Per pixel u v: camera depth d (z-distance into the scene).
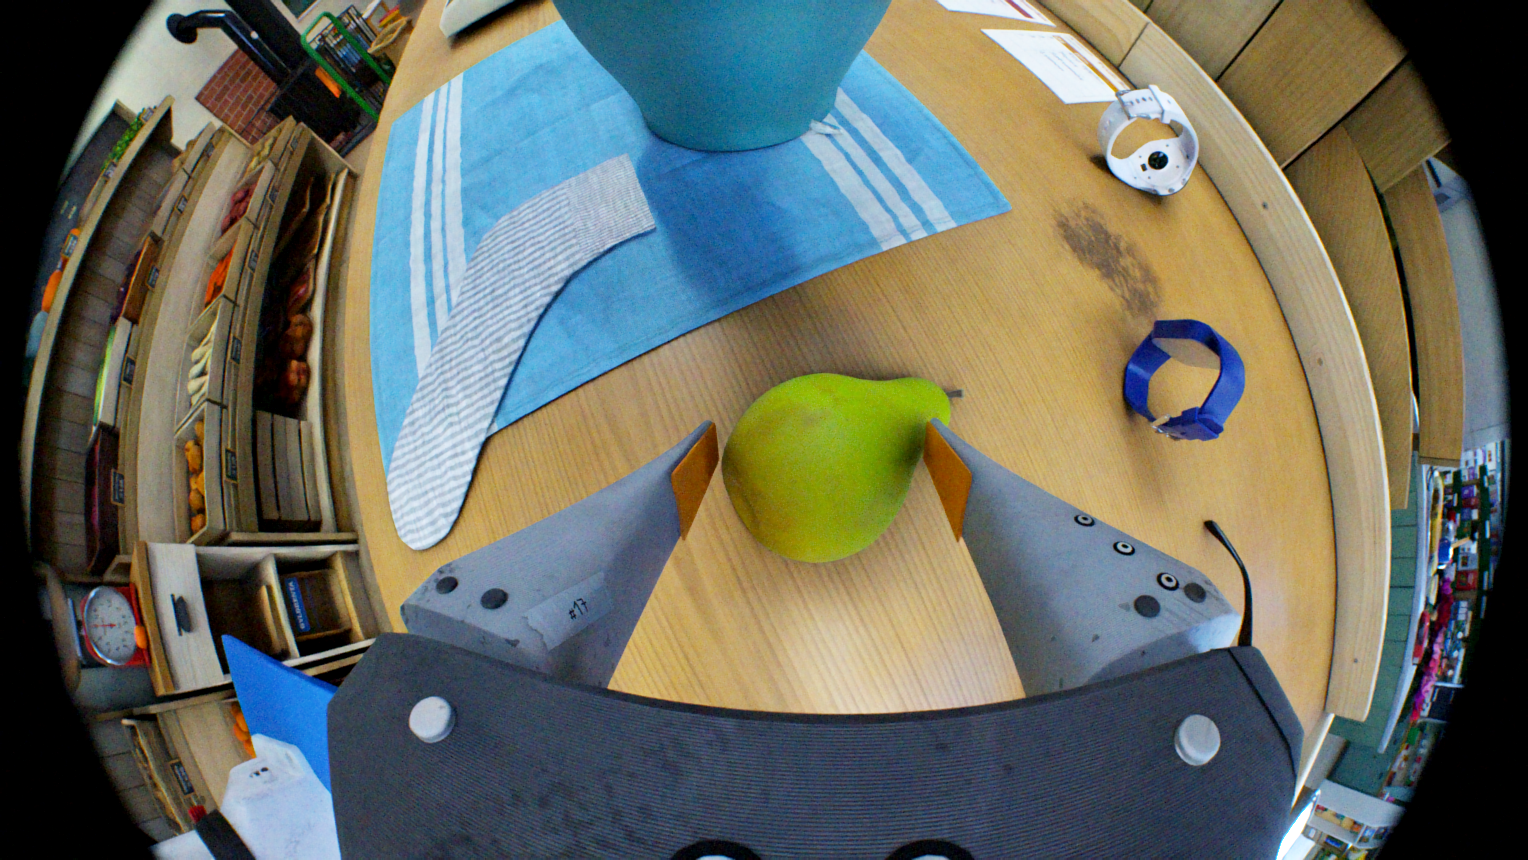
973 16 0.230
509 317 0.184
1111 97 0.211
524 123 0.215
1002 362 0.177
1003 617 0.068
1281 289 0.169
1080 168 0.197
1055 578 0.055
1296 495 0.152
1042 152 0.199
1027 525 0.069
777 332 0.182
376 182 0.222
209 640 0.296
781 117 0.174
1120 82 0.217
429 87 0.244
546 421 0.180
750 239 0.190
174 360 0.422
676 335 0.182
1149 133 0.207
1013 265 0.185
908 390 0.145
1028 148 0.199
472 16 0.235
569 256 0.188
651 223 0.188
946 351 0.179
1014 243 0.187
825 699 0.156
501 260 0.190
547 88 0.221
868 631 0.161
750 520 0.147
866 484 0.116
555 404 0.181
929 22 0.226
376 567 0.170
